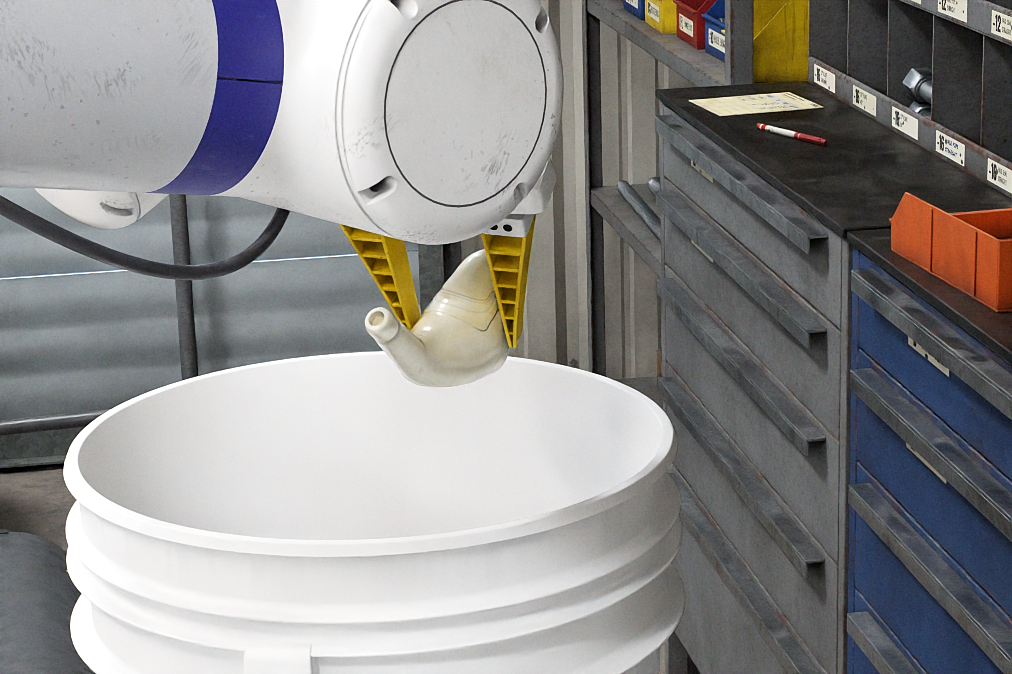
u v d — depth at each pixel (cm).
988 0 273.6
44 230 74.4
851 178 281.7
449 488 134.0
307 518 134.0
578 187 487.6
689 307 327.6
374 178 77.6
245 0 76.7
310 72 77.4
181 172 77.2
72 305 465.9
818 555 277.4
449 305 118.5
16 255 462.4
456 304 118.4
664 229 346.8
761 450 301.0
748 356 304.0
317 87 77.2
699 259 326.5
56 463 470.0
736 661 322.3
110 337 468.9
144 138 75.0
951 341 223.1
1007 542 216.7
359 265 474.0
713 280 319.4
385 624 105.7
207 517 130.5
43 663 258.7
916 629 244.6
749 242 299.4
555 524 106.7
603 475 127.6
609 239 489.8
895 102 307.1
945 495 232.7
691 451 339.8
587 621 110.4
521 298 116.9
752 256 298.6
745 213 300.3
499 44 79.7
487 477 133.1
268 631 106.4
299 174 79.6
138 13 73.7
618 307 494.1
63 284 465.0
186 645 108.7
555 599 108.6
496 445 132.3
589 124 463.5
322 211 81.4
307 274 472.4
